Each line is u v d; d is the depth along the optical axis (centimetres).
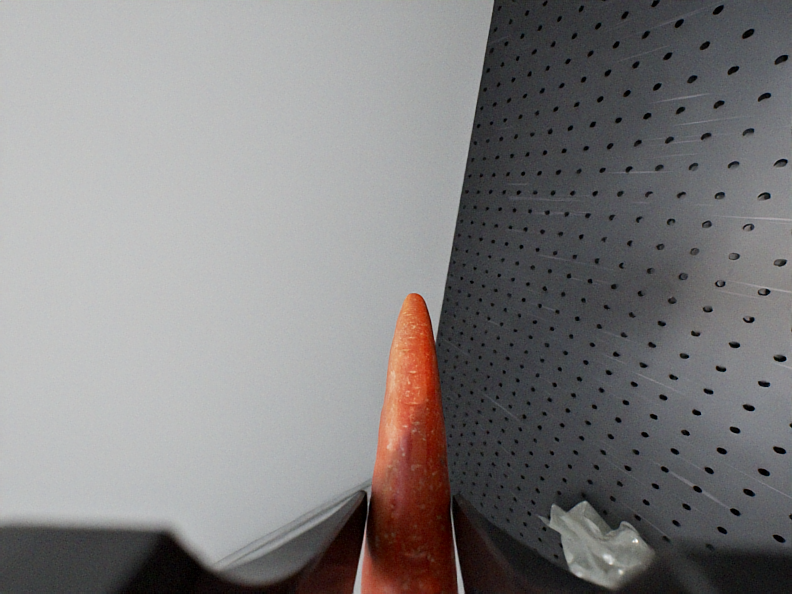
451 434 55.8
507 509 46.0
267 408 39.6
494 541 7.1
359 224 38.7
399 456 11.6
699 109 24.7
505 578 5.8
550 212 36.0
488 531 7.7
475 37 39.9
